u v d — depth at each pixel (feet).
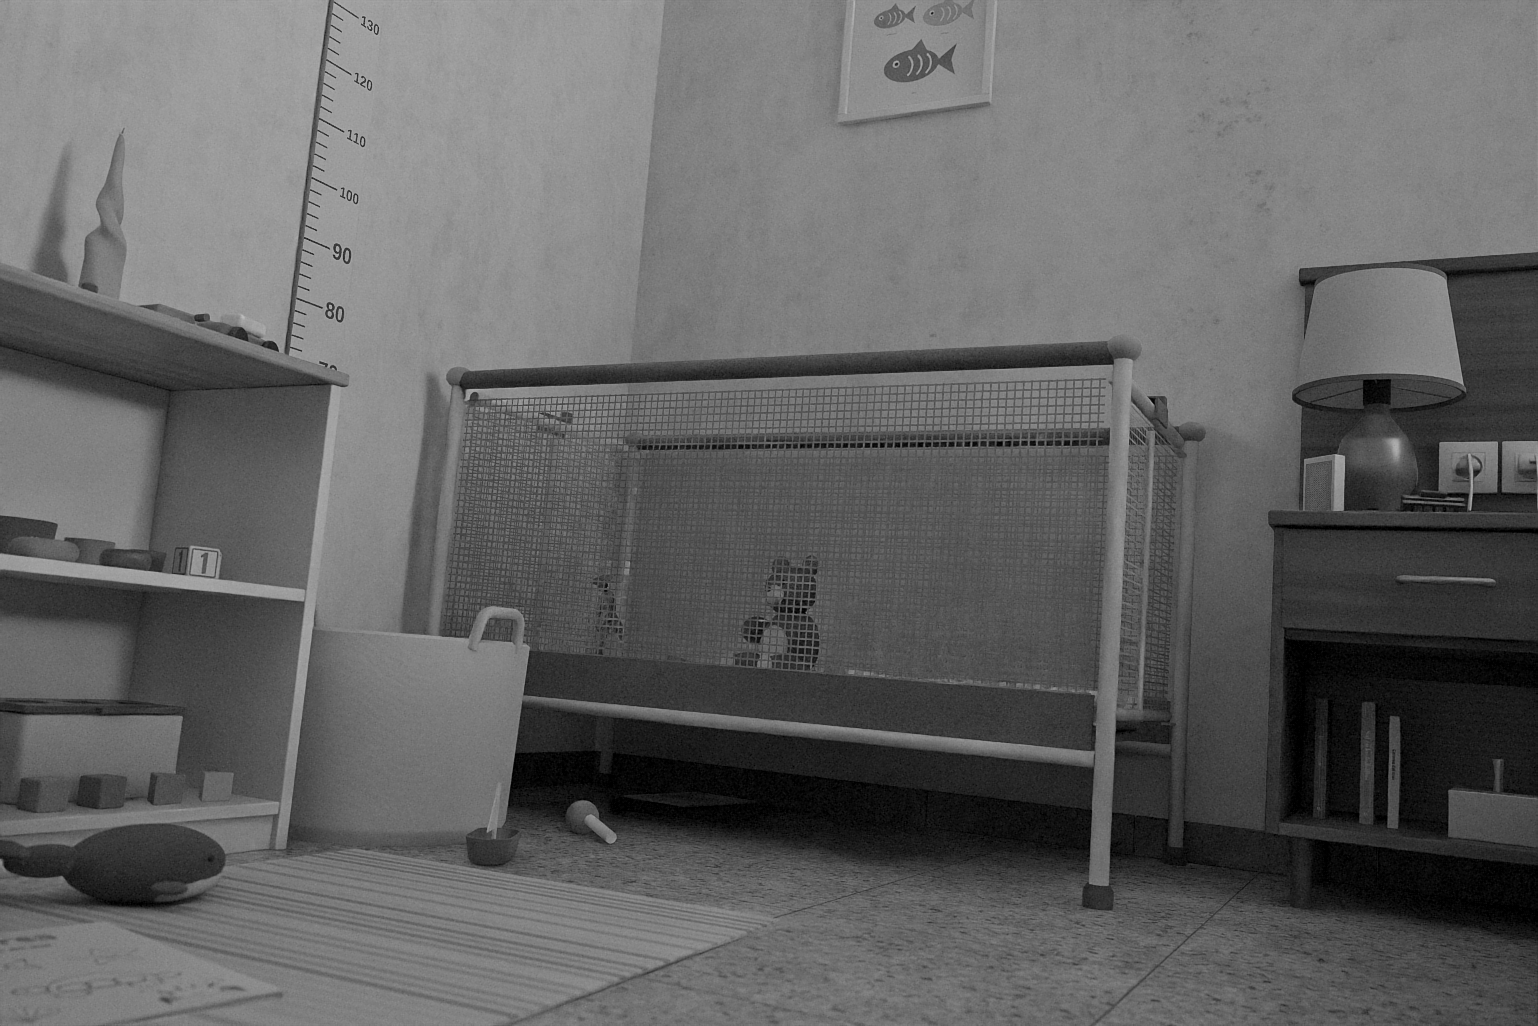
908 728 5.972
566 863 5.542
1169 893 6.049
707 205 9.418
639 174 9.600
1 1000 2.871
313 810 5.556
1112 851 7.447
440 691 5.730
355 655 5.610
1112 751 5.529
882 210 8.758
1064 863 6.821
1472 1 7.249
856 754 8.282
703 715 6.449
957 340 8.373
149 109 5.934
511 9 8.243
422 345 7.564
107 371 5.644
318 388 5.556
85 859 3.880
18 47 5.382
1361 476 6.281
